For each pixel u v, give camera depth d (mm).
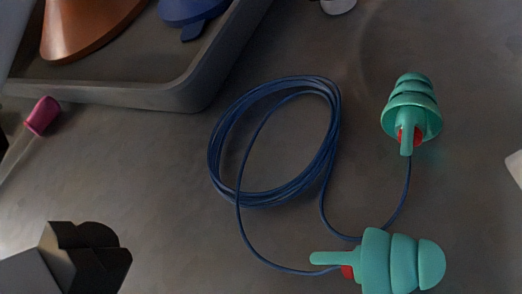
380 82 251
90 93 329
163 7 381
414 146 203
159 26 396
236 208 220
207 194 251
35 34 511
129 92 283
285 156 245
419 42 258
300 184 218
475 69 229
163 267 231
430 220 189
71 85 317
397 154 217
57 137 357
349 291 184
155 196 267
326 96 250
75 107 375
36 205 312
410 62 251
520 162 169
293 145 248
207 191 252
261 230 222
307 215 217
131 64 373
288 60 296
